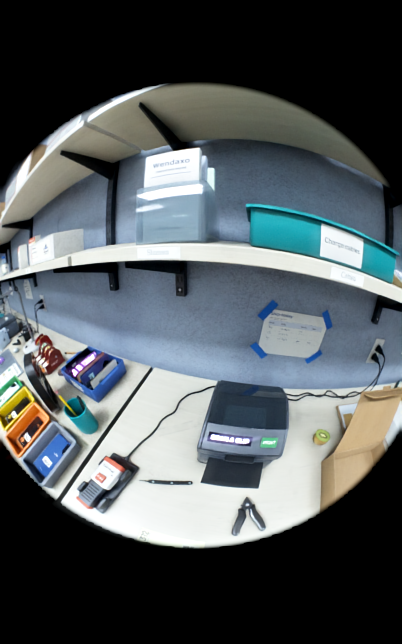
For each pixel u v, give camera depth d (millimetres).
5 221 355
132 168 387
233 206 387
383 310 334
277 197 341
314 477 206
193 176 183
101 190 441
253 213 177
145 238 238
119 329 667
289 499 172
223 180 359
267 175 319
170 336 606
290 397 504
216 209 402
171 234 227
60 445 262
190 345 599
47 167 202
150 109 132
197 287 508
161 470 292
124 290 583
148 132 225
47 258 350
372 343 390
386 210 193
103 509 136
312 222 155
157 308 574
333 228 147
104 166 338
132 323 633
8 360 500
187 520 157
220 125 207
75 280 640
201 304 527
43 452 209
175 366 661
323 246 162
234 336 540
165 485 250
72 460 242
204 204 225
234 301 495
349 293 374
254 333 518
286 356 518
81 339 797
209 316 536
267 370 559
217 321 535
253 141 272
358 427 206
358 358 432
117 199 447
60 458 223
